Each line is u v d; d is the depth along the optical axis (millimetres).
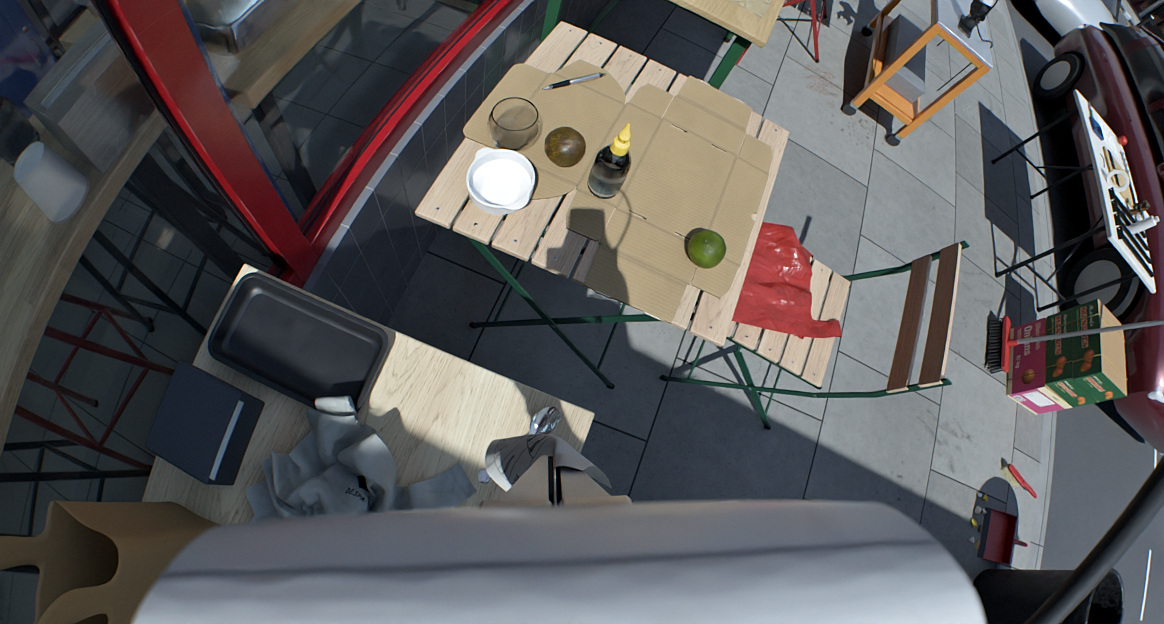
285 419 520
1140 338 2309
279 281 543
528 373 1483
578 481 188
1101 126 2134
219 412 429
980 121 2870
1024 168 2975
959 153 2633
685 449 1620
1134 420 2486
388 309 1305
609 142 917
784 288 1314
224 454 437
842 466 1832
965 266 2381
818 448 1807
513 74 869
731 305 944
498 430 626
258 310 524
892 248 2179
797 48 2284
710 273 938
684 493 1589
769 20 1075
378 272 1118
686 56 1983
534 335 1512
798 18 2366
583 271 849
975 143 2753
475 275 1476
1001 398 2287
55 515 224
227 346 498
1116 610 1523
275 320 532
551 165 862
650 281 889
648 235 906
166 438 394
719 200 982
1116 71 2870
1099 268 2699
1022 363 2270
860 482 1850
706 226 957
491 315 1473
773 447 1739
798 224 1990
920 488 1961
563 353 1535
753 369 1771
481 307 1465
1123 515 57
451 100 1032
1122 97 2749
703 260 878
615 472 1522
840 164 2175
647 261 895
